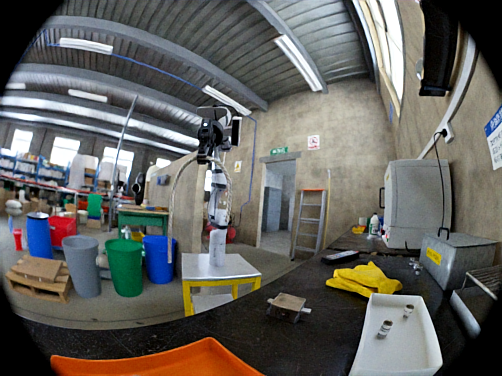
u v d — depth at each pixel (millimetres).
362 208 2174
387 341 86
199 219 1428
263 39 1846
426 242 293
